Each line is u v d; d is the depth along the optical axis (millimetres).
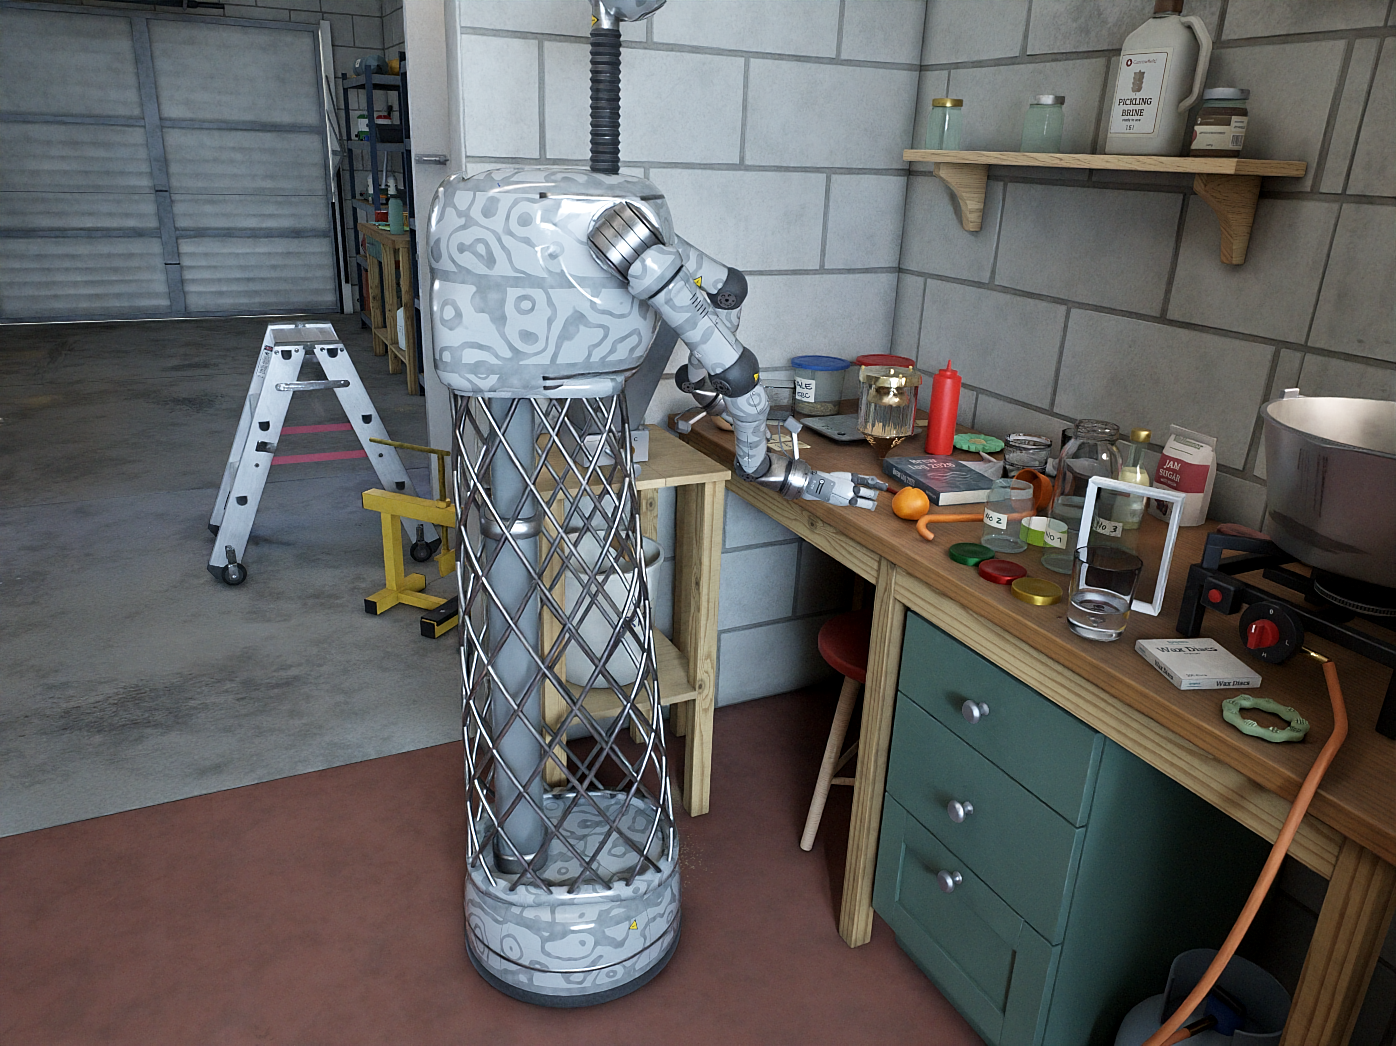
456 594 3265
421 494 4168
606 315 1390
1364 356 1494
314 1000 1713
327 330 3450
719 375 1368
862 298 2431
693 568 2046
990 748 1482
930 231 2332
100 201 7366
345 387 3234
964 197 2135
